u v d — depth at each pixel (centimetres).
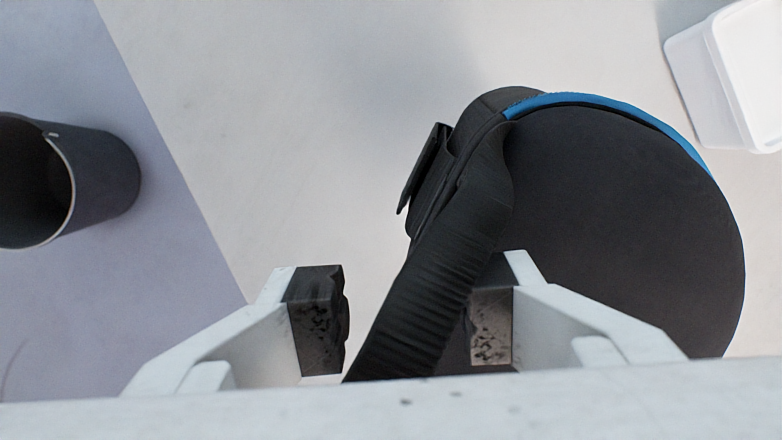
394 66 38.9
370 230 41.2
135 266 119.2
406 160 40.2
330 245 41.5
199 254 118.6
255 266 41.8
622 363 5.6
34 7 109.0
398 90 39.2
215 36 38.6
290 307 8.0
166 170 115.1
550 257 11.4
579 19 38.2
